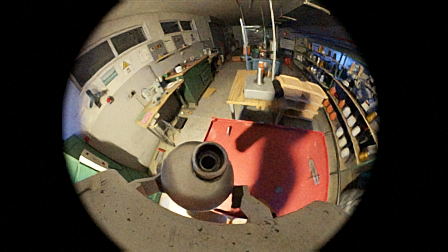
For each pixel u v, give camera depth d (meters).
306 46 1.000
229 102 0.707
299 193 0.215
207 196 0.053
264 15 1.540
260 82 0.627
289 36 3.692
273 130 0.449
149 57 0.989
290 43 2.609
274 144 0.403
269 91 0.561
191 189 0.053
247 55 1.202
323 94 0.655
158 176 0.070
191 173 0.060
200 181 0.058
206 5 0.842
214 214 0.373
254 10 1.205
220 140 0.487
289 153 0.352
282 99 0.604
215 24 2.607
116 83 0.577
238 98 0.700
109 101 0.506
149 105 1.186
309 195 0.180
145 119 0.959
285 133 0.418
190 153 0.069
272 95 0.567
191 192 0.052
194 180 0.058
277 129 0.445
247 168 0.372
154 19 0.511
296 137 0.384
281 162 0.342
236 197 0.054
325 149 0.259
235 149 0.440
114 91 0.584
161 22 0.727
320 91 0.700
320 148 0.286
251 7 0.940
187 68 1.422
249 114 1.252
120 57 0.445
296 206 0.180
